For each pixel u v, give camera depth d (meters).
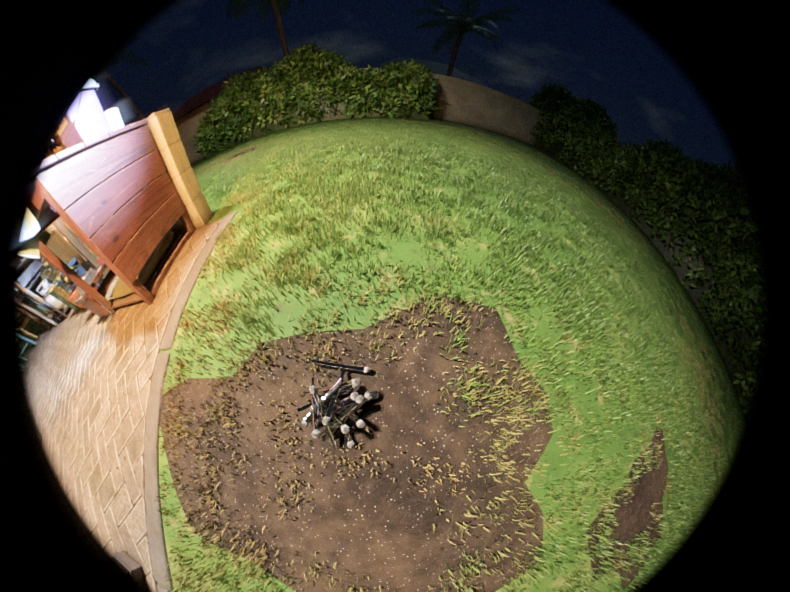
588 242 0.852
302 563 0.148
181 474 0.194
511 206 0.913
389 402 0.395
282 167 1.199
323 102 3.329
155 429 0.229
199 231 0.747
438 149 1.483
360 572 0.153
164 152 0.331
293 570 0.129
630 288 0.662
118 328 0.360
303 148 1.565
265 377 0.401
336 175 0.991
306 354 0.444
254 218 0.750
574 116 2.914
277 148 1.718
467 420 0.374
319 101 3.266
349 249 0.617
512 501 0.249
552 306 0.546
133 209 0.281
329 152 1.378
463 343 0.478
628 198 2.492
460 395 0.395
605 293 0.593
